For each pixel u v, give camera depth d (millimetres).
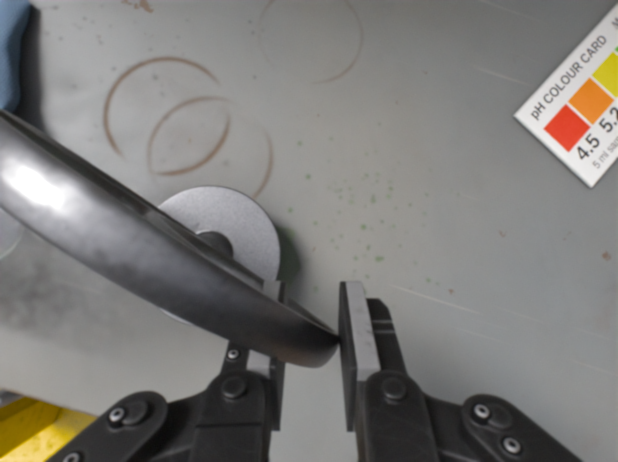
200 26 242
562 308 237
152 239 63
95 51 235
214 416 72
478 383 227
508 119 250
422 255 234
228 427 69
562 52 259
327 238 231
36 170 60
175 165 229
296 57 244
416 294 231
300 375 220
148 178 227
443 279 233
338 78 245
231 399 74
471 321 231
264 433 80
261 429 71
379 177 238
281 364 98
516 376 229
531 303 236
